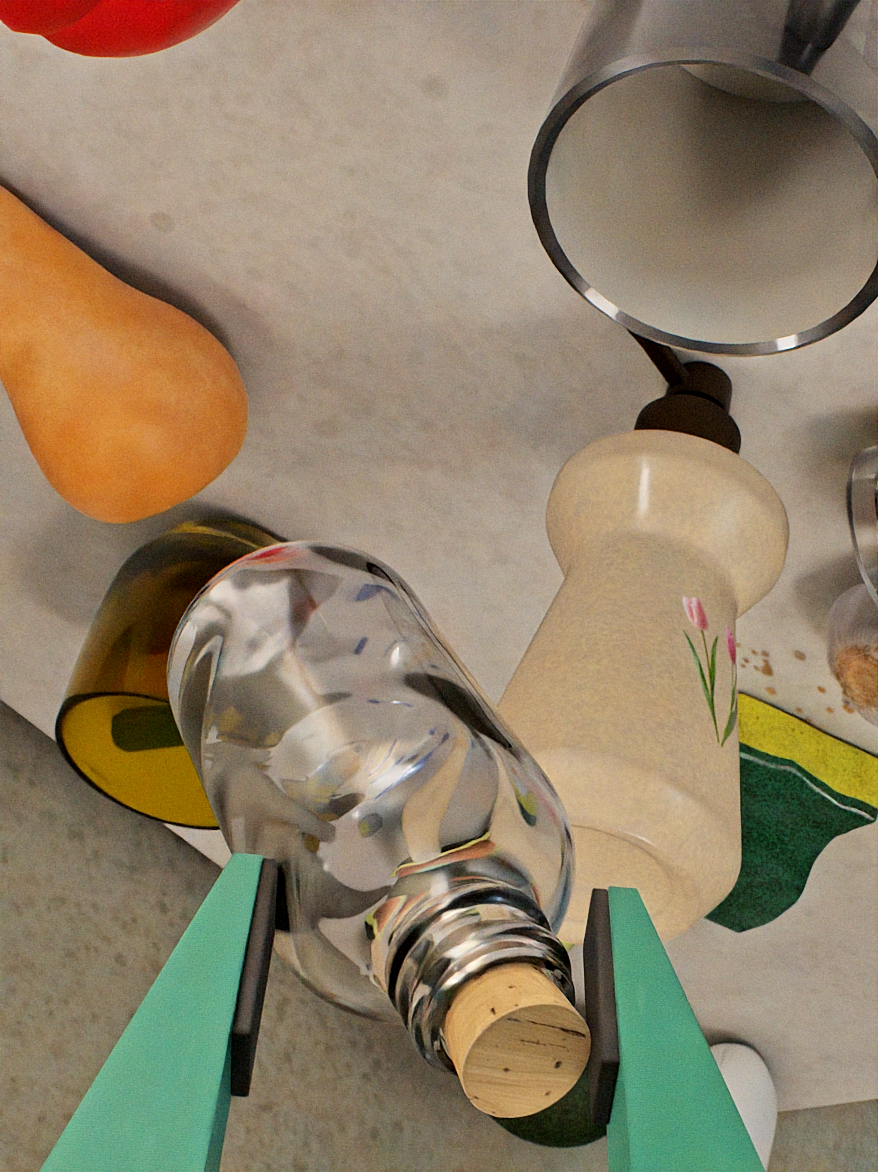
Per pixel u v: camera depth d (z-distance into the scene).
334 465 0.623
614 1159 0.204
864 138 0.371
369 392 0.591
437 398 0.588
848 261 0.419
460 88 0.489
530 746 0.453
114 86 0.508
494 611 0.671
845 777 0.685
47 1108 0.778
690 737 0.463
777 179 0.452
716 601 0.498
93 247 0.560
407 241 0.537
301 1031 0.900
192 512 0.657
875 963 0.822
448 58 0.481
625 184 0.437
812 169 0.449
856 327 0.532
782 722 0.682
